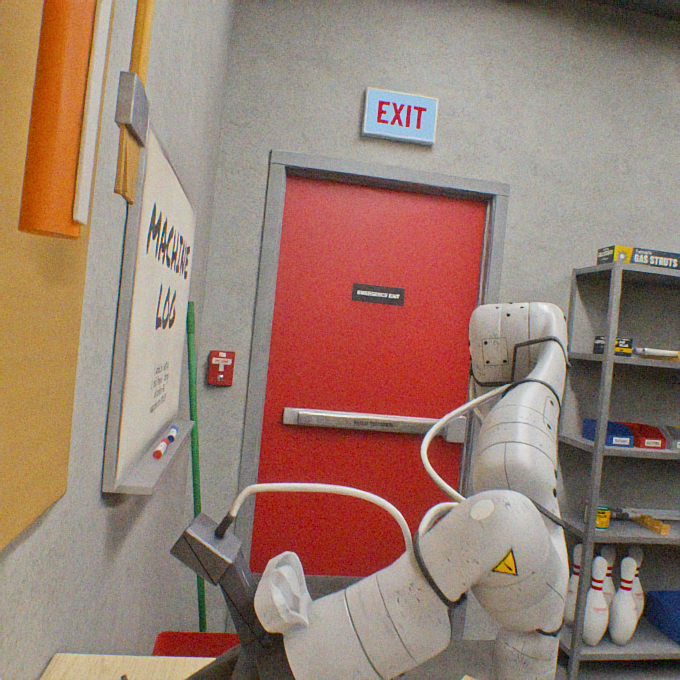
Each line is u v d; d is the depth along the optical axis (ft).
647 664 8.401
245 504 8.139
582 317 8.892
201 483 8.087
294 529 8.542
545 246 8.775
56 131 1.209
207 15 5.313
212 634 5.386
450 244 8.801
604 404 7.749
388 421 8.509
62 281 1.950
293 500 8.530
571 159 8.809
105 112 2.444
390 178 8.345
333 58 8.229
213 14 5.748
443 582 1.306
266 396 8.437
